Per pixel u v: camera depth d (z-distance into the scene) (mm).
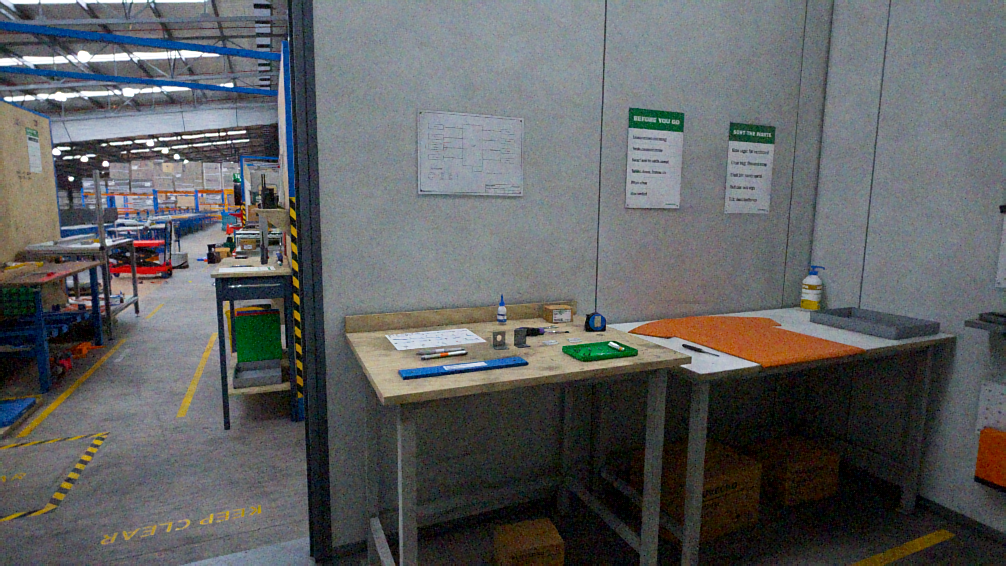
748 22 2466
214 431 3104
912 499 2340
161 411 3392
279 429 3141
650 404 1698
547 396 2285
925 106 2312
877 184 2508
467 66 1962
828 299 2754
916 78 2339
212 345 4982
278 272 3123
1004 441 2041
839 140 2665
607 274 2329
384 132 1873
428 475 2108
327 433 1924
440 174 1969
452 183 1992
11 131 4813
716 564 1992
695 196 2471
